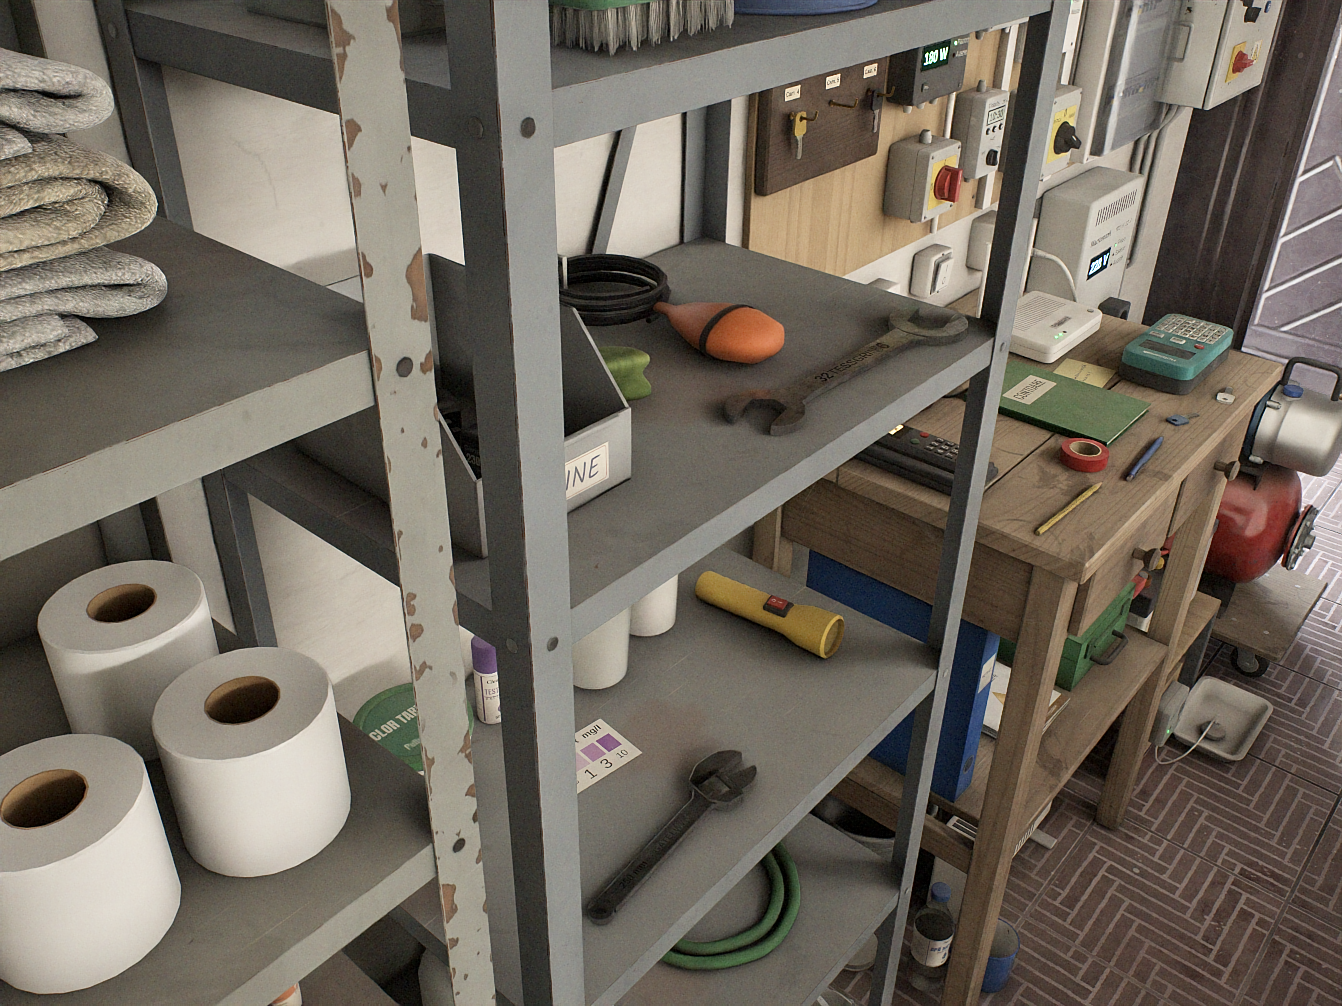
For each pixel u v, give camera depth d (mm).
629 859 1124
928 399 1084
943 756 1690
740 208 1442
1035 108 1036
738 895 1556
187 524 996
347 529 854
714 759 1219
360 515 861
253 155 924
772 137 1390
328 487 894
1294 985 1989
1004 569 1439
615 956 1032
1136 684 1944
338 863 726
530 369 655
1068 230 2114
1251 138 2612
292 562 1098
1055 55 1028
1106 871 2190
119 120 836
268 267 654
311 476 908
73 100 524
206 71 738
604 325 1142
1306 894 2152
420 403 599
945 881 2019
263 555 1069
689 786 1197
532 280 631
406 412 594
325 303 611
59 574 923
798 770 1227
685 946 1470
